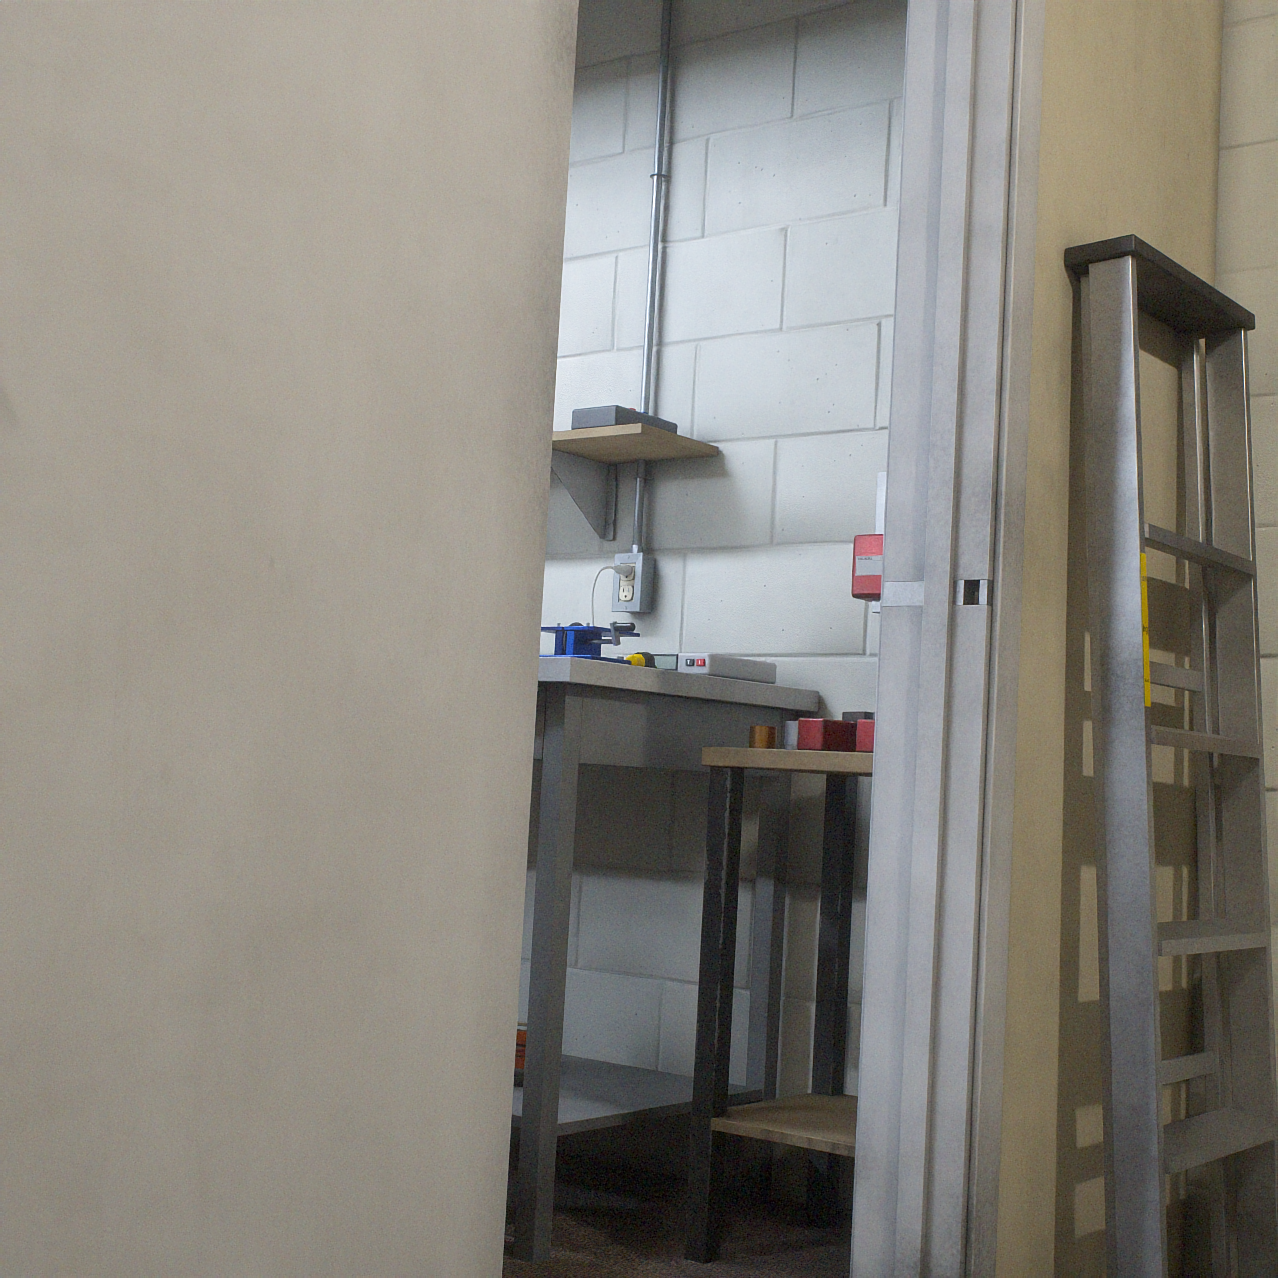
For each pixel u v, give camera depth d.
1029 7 2.398
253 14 1.149
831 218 3.407
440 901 1.381
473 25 1.403
